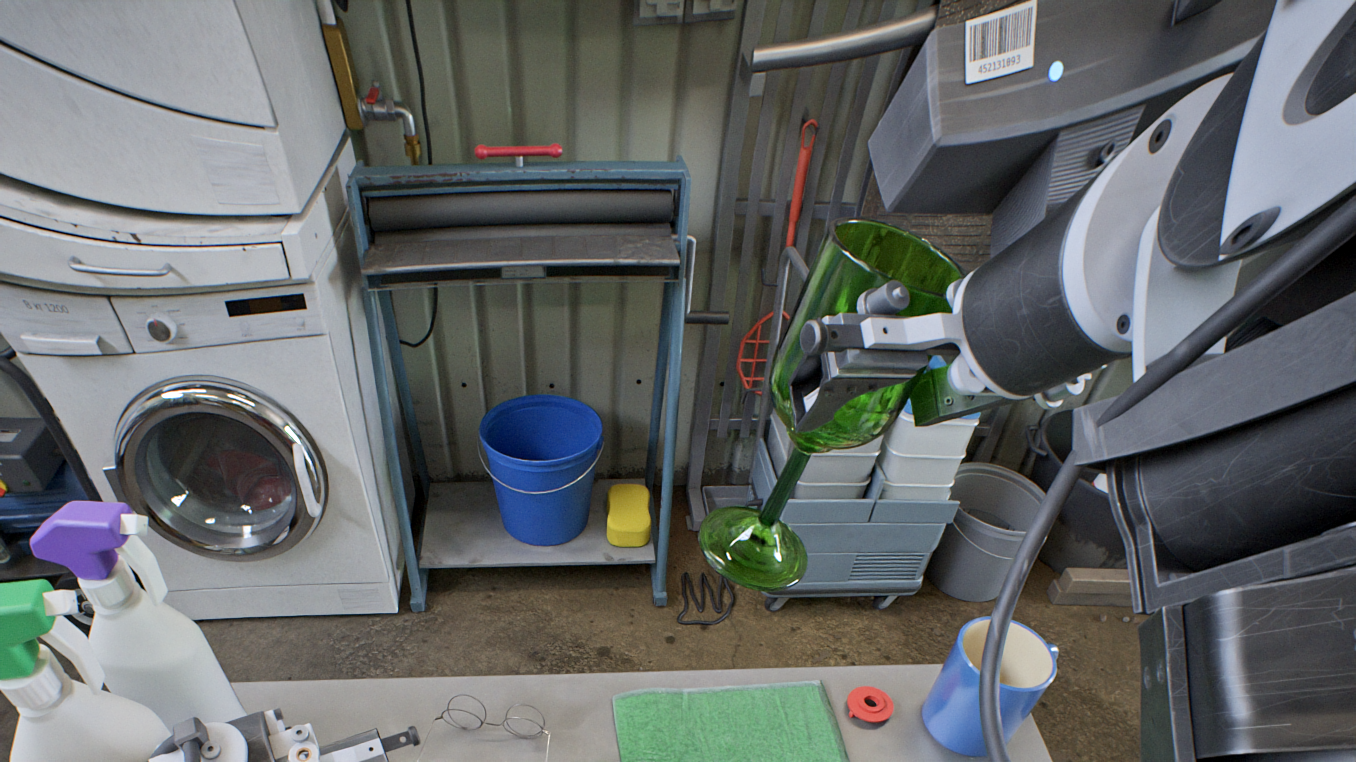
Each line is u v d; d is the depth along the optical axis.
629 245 1.374
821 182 1.614
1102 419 0.216
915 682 0.703
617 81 1.456
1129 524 0.221
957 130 0.238
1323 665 0.172
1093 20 0.252
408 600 1.988
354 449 1.562
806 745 0.652
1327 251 0.182
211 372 1.394
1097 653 1.900
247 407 1.420
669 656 1.878
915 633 1.929
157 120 1.102
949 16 1.294
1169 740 0.201
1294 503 0.190
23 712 0.422
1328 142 0.198
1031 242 0.251
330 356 1.393
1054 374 0.268
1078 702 1.803
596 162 1.347
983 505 2.011
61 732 0.432
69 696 0.432
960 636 0.608
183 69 1.066
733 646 1.899
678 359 1.570
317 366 1.407
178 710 0.580
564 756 0.652
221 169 1.131
